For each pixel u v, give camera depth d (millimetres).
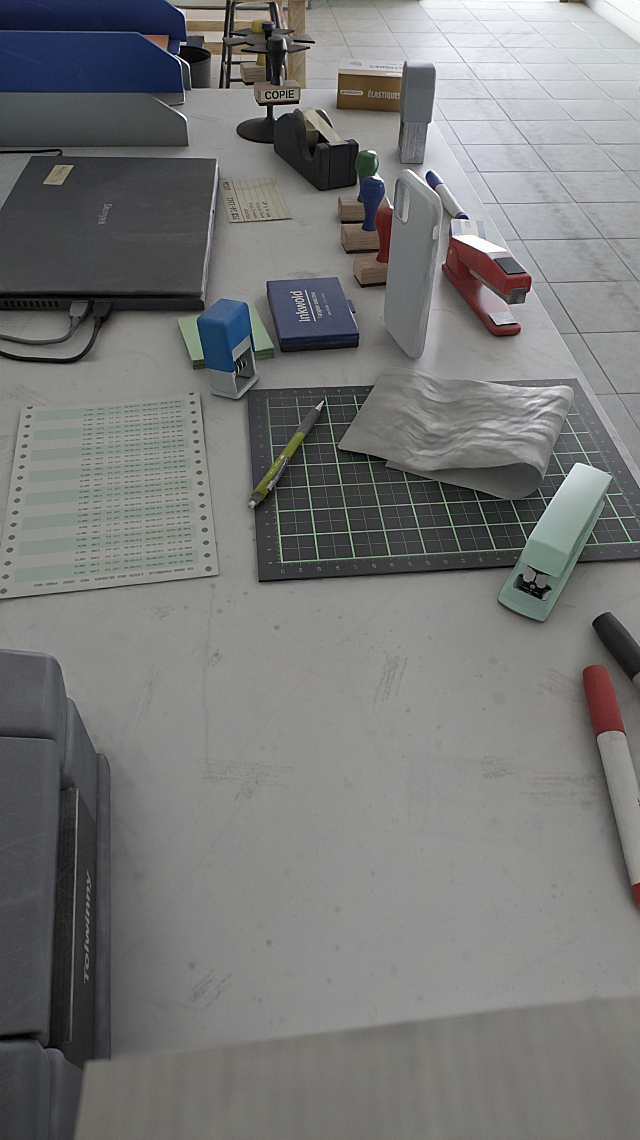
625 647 450
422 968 342
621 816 382
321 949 346
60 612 473
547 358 691
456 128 3256
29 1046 224
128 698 433
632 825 376
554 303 2247
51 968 260
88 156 982
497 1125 99
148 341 688
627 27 4438
